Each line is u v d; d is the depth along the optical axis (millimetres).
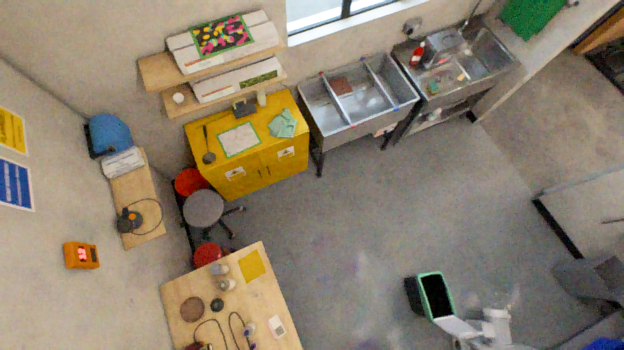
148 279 1657
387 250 2714
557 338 2471
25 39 1210
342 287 2587
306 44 1950
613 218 2274
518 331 2485
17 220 982
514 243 2762
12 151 1081
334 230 2774
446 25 2472
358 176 2985
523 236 2789
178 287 1732
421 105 2386
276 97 2251
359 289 2583
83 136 1606
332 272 2632
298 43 1915
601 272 2477
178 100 1663
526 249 2744
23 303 884
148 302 1560
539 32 2204
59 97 1514
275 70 1732
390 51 2458
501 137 3190
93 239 1328
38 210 1087
